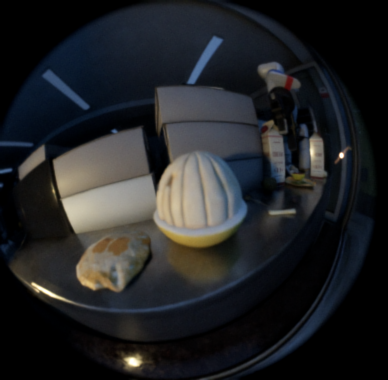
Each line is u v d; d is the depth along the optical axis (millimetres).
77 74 474
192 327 120
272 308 203
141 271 112
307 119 580
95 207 212
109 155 199
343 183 410
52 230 195
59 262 95
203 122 234
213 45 590
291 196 215
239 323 204
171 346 140
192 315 86
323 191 168
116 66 748
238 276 87
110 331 76
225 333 176
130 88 1425
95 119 1794
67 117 1246
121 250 132
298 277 267
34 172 139
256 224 163
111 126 2821
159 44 567
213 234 105
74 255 125
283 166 280
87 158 185
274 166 284
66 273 79
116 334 86
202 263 117
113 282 85
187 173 116
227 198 113
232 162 279
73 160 174
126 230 216
